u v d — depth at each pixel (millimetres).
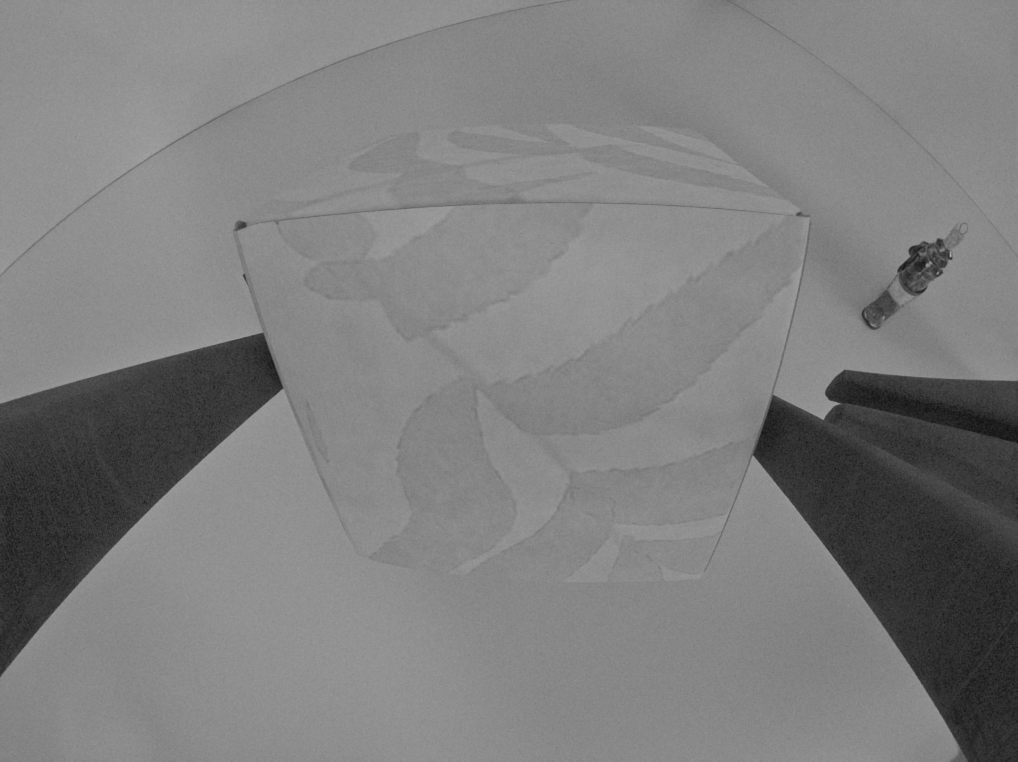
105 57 336
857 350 419
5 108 271
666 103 559
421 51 584
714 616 315
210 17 395
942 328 446
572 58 591
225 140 496
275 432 354
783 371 403
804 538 341
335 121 509
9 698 210
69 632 260
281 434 354
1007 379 426
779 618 314
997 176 513
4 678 218
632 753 271
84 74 330
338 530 328
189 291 403
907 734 259
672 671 298
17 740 191
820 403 392
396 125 507
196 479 333
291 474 342
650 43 635
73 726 221
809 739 269
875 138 605
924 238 511
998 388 78
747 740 273
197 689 264
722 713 283
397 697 282
